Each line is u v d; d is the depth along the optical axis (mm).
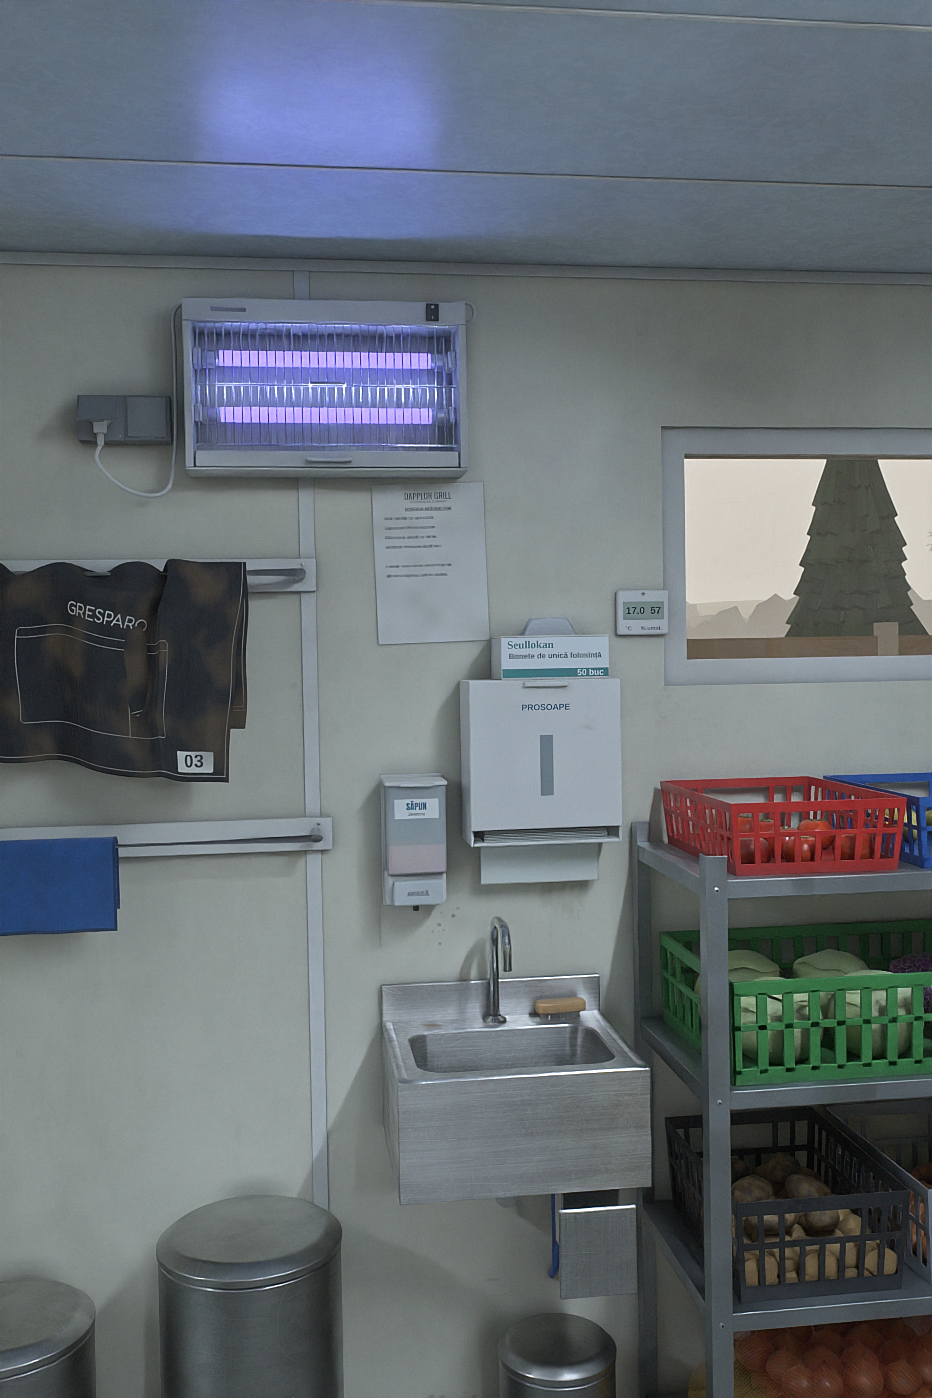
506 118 1773
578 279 2451
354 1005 2430
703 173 1989
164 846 2358
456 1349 2475
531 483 2449
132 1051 2377
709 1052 2058
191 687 2256
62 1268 2370
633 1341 2523
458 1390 2478
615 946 2497
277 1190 2420
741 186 2048
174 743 2230
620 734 2353
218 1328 2071
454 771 2444
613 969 2497
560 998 2446
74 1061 2363
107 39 1530
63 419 2329
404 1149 2084
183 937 2384
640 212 2159
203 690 2262
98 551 2344
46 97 1684
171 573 2237
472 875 2454
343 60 1593
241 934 2398
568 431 2456
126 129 1788
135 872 2368
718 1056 2060
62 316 2324
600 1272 2099
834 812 2379
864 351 2533
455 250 2343
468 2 1458
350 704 2414
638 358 2471
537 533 2454
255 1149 2412
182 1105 2392
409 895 2336
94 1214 2375
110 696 2233
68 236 2231
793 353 2513
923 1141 2557
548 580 2459
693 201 2111
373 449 2402
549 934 2478
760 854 2094
